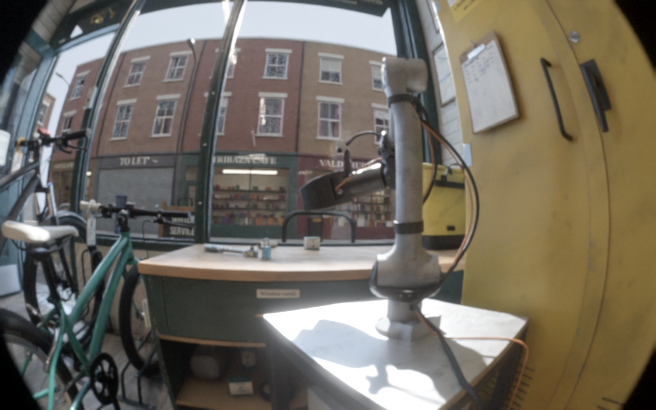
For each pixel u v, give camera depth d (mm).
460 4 545
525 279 426
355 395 249
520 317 394
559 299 328
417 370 281
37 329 196
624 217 202
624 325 162
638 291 151
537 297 385
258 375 828
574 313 284
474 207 609
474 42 537
